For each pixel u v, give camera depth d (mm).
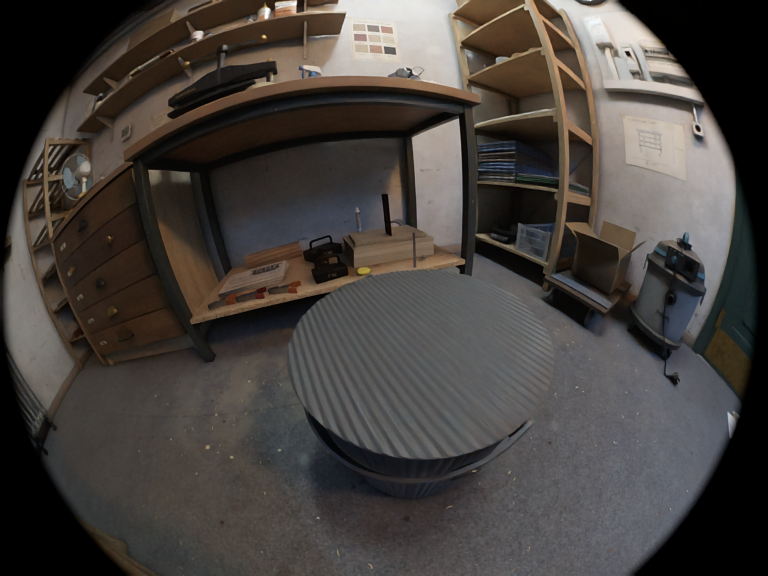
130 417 341
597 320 641
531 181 822
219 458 340
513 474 289
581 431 308
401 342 226
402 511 269
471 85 864
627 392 322
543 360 168
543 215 1217
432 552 182
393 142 1021
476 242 1486
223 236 973
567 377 464
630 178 489
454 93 460
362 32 596
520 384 153
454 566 145
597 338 556
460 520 233
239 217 962
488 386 161
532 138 967
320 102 422
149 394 463
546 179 740
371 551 194
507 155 914
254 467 341
